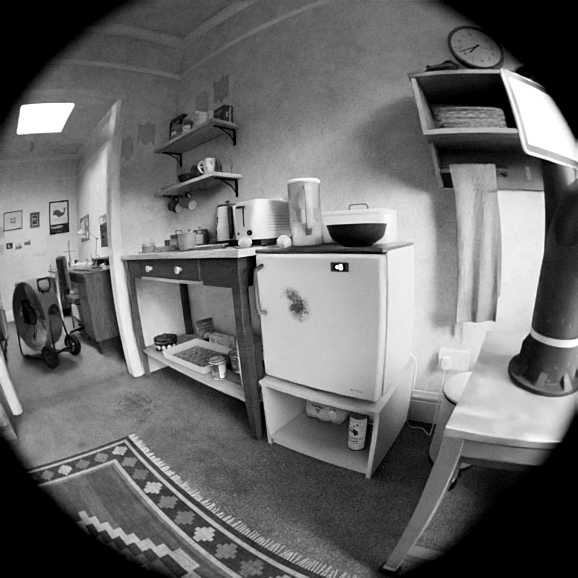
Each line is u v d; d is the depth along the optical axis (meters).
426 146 1.045
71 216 4.194
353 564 0.495
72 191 4.140
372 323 0.840
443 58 0.864
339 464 1.004
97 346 2.444
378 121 1.148
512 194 0.853
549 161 0.304
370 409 0.871
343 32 1.111
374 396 0.864
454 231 1.046
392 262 0.870
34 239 3.616
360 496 0.812
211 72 1.728
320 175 1.382
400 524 0.627
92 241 3.682
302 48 1.278
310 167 1.406
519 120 0.287
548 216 0.340
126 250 1.824
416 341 1.215
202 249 1.255
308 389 1.052
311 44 1.239
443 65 0.706
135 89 1.667
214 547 0.585
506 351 0.512
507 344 0.545
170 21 1.488
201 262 1.243
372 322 0.839
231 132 1.689
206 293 2.052
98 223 3.414
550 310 0.329
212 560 0.524
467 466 0.781
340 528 0.668
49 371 1.766
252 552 0.575
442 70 0.687
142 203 1.893
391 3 0.889
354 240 0.873
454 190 0.927
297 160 1.444
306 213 1.008
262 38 1.416
